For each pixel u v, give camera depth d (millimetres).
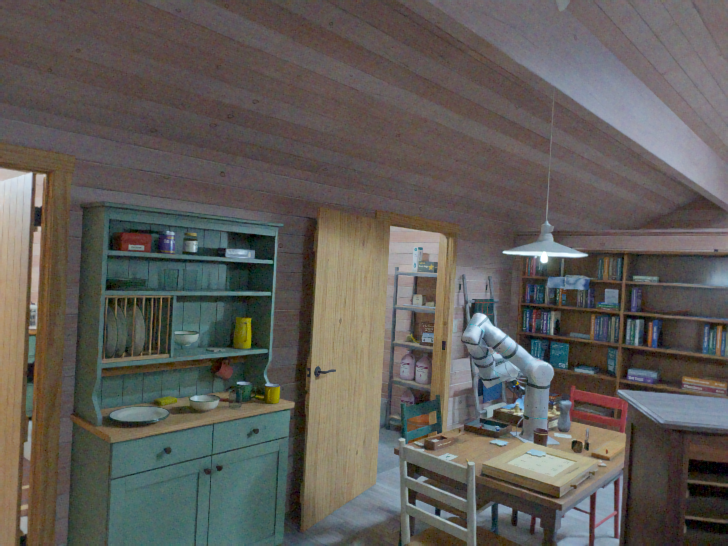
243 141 3081
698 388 4342
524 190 5108
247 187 3250
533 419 2962
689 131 5047
